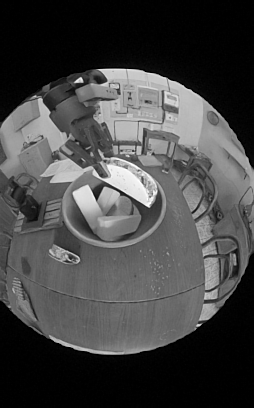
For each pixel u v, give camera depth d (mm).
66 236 351
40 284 238
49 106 73
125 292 238
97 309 205
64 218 240
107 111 1180
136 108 1088
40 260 293
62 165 650
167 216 376
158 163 594
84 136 129
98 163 165
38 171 1729
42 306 181
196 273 233
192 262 261
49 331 96
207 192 1297
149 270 271
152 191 177
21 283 218
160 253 299
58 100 67
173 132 1295
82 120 118
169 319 152
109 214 352
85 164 150
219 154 870
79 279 264
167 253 295
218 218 1022
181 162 1710
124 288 245
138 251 310
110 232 269
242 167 352
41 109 830
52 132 1397
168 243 315
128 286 248
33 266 275
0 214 811
